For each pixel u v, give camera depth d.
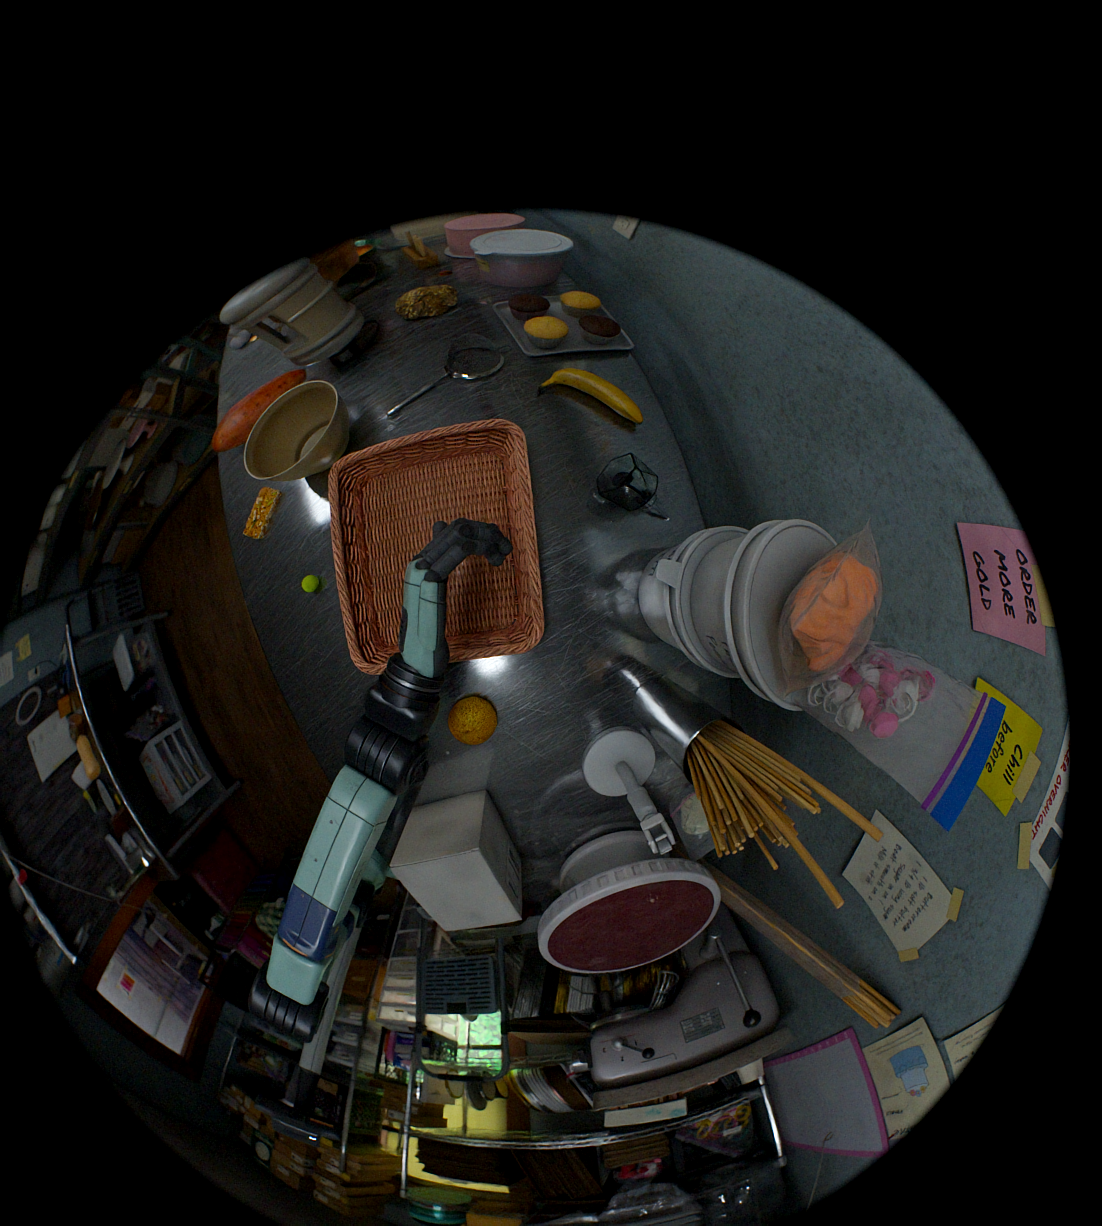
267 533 0.314
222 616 1.099
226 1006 0.945
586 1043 0.540
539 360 0.218
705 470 0.360
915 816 0.173
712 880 0.449
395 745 0.294
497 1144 0.499
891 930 0.183
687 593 0.279
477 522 0.236
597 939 0.499
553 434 0.292
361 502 0.313
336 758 0.505
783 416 0.142
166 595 0.930
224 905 1.451
